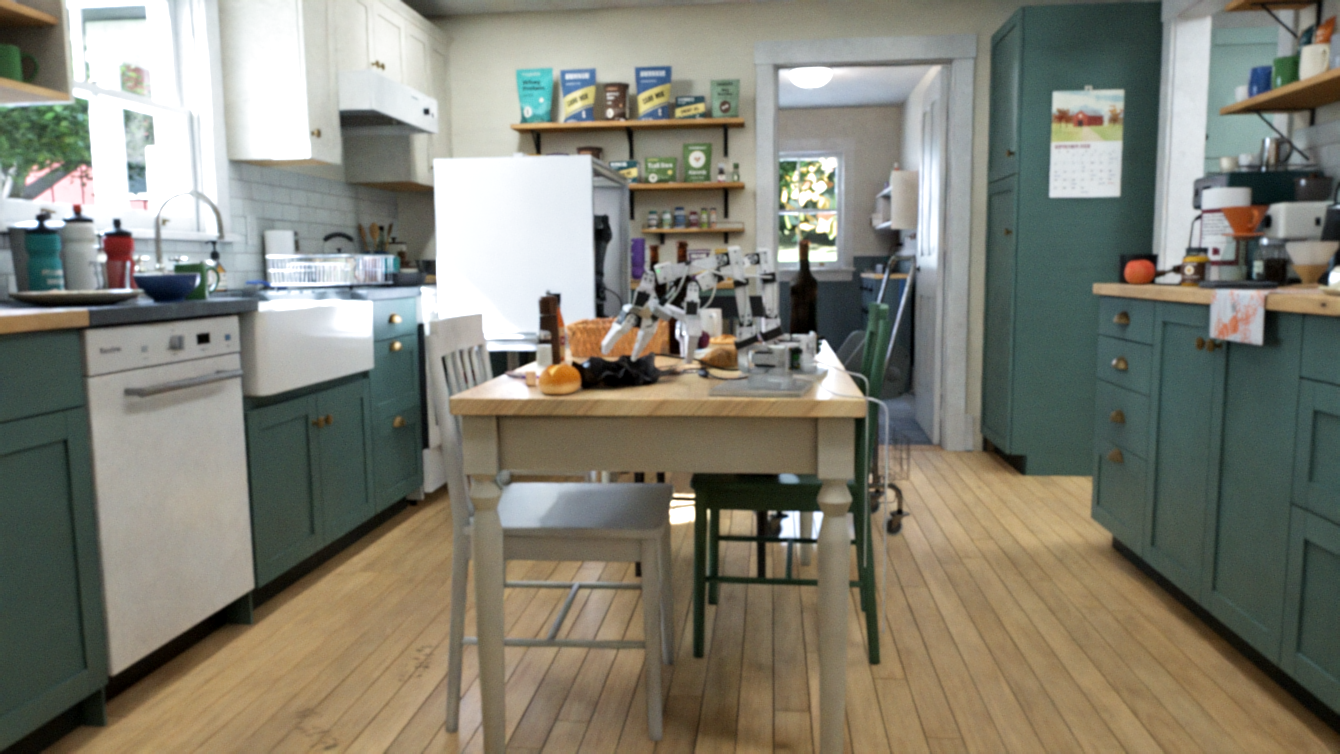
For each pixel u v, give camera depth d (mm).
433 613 2802
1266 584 2184
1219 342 2392
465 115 5219
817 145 8448
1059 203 4351
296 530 2955
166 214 3373
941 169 5104
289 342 2806
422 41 4786
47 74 2375
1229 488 2363
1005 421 4526
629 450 1791
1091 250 4360
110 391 2107
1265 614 2187
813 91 7587
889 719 2118
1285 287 2573
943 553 3325
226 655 2510
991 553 3318
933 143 5362
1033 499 4065
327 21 3770
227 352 2558
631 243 5001
